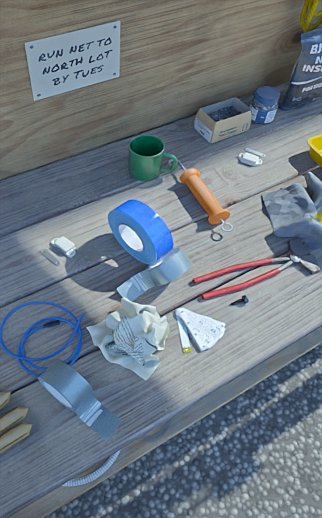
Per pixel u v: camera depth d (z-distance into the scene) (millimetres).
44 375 742
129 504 1338
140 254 949
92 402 770
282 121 1320
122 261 973
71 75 1002
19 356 817
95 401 773
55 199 1088
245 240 1022
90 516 1315
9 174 1124
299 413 1526
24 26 869
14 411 737
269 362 1432
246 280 952
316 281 956
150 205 1085
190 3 1032
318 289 943
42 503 1162
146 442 1267
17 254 978
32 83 965
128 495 1353
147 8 982
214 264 975
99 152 1205
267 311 905
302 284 950
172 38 1078
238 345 855
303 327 884
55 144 1130
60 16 892
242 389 1373
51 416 760
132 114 1195
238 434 1477
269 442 1463
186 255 989
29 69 938
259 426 1495
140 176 1123
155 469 1402
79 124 1124
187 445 1450
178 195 1110
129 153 1095
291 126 1307
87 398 746
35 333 857
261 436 1475
